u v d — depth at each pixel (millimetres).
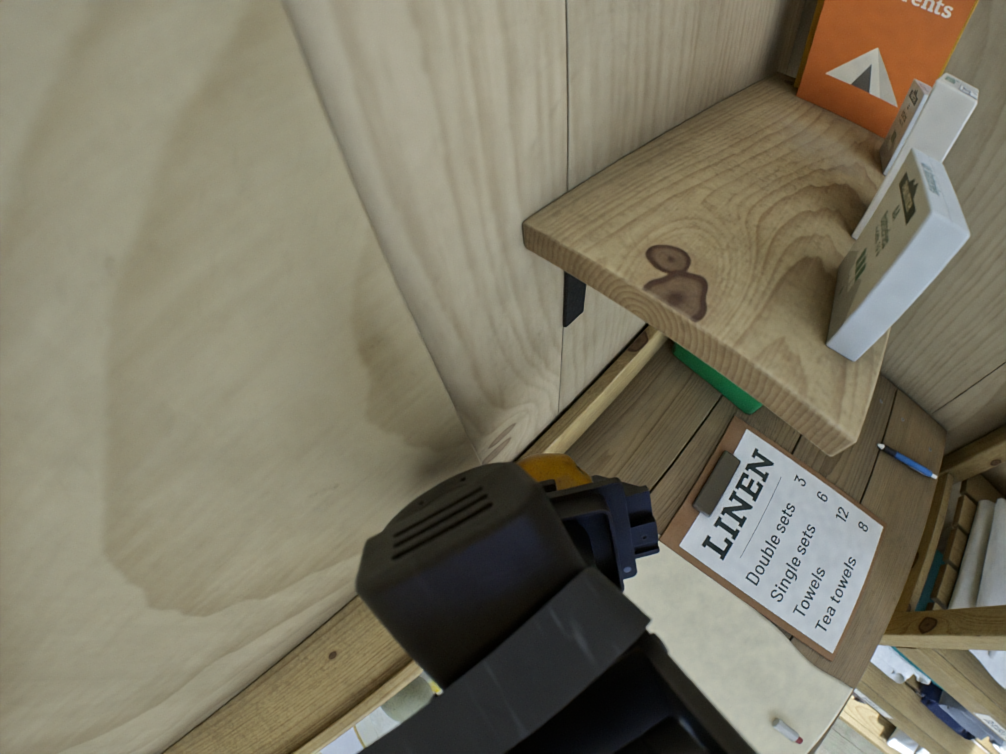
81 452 79
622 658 83
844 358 136
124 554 107
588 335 382
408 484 259
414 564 84
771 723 306
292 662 287
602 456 530
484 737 70
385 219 139
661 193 202
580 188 210
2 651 67
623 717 84
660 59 187
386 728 336
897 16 163
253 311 107
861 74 226
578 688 72
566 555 92
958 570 347
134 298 75
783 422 517
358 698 269
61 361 65
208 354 102
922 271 88
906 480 428
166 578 132
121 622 118
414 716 77
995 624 194
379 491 235
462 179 153
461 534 87
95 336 71
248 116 72
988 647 197
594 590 87
